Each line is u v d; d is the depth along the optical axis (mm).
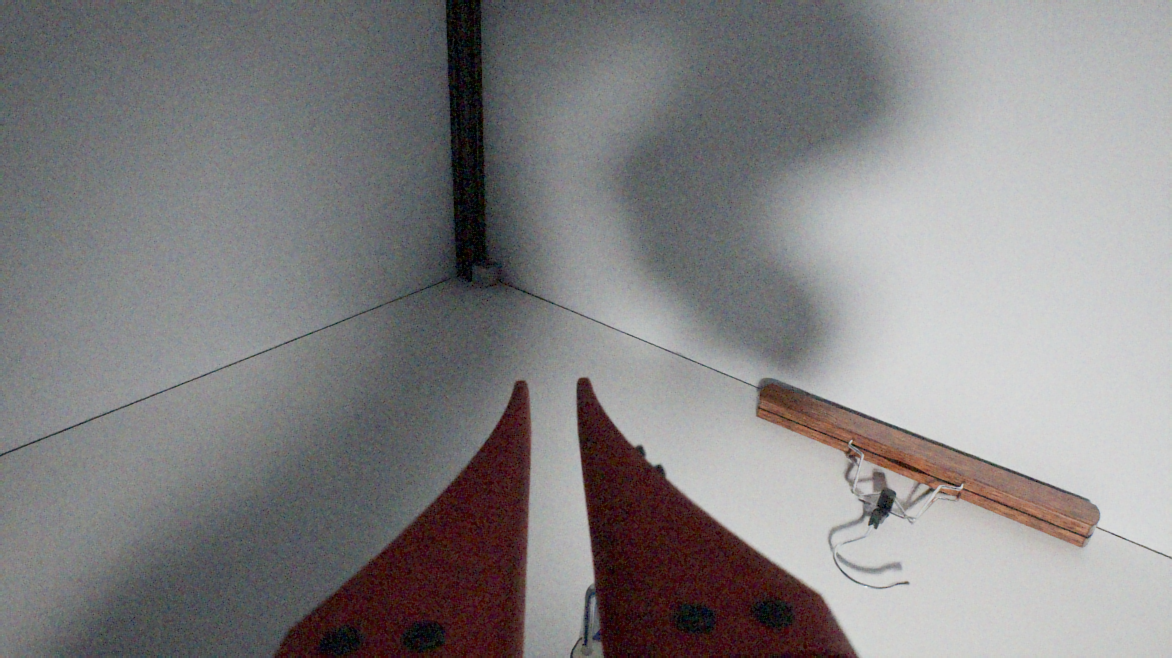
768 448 714
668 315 855
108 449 664
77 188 630
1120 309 572
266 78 728
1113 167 544
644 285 862
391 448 685
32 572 538
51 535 571
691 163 767
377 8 799
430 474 656
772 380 795
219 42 683
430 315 922
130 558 554
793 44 659
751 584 85
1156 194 533
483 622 82
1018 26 551
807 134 679
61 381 670
